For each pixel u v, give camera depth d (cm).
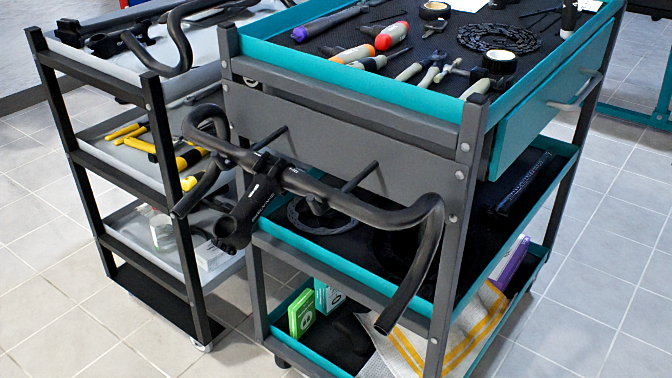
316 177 125.2
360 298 96.7
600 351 143.8
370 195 120.0
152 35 122.1
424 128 70.7
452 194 72.7
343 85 79.2
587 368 139.6
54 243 178.7
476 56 88.8
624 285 163.0
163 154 101.1
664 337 147.5
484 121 66.5
